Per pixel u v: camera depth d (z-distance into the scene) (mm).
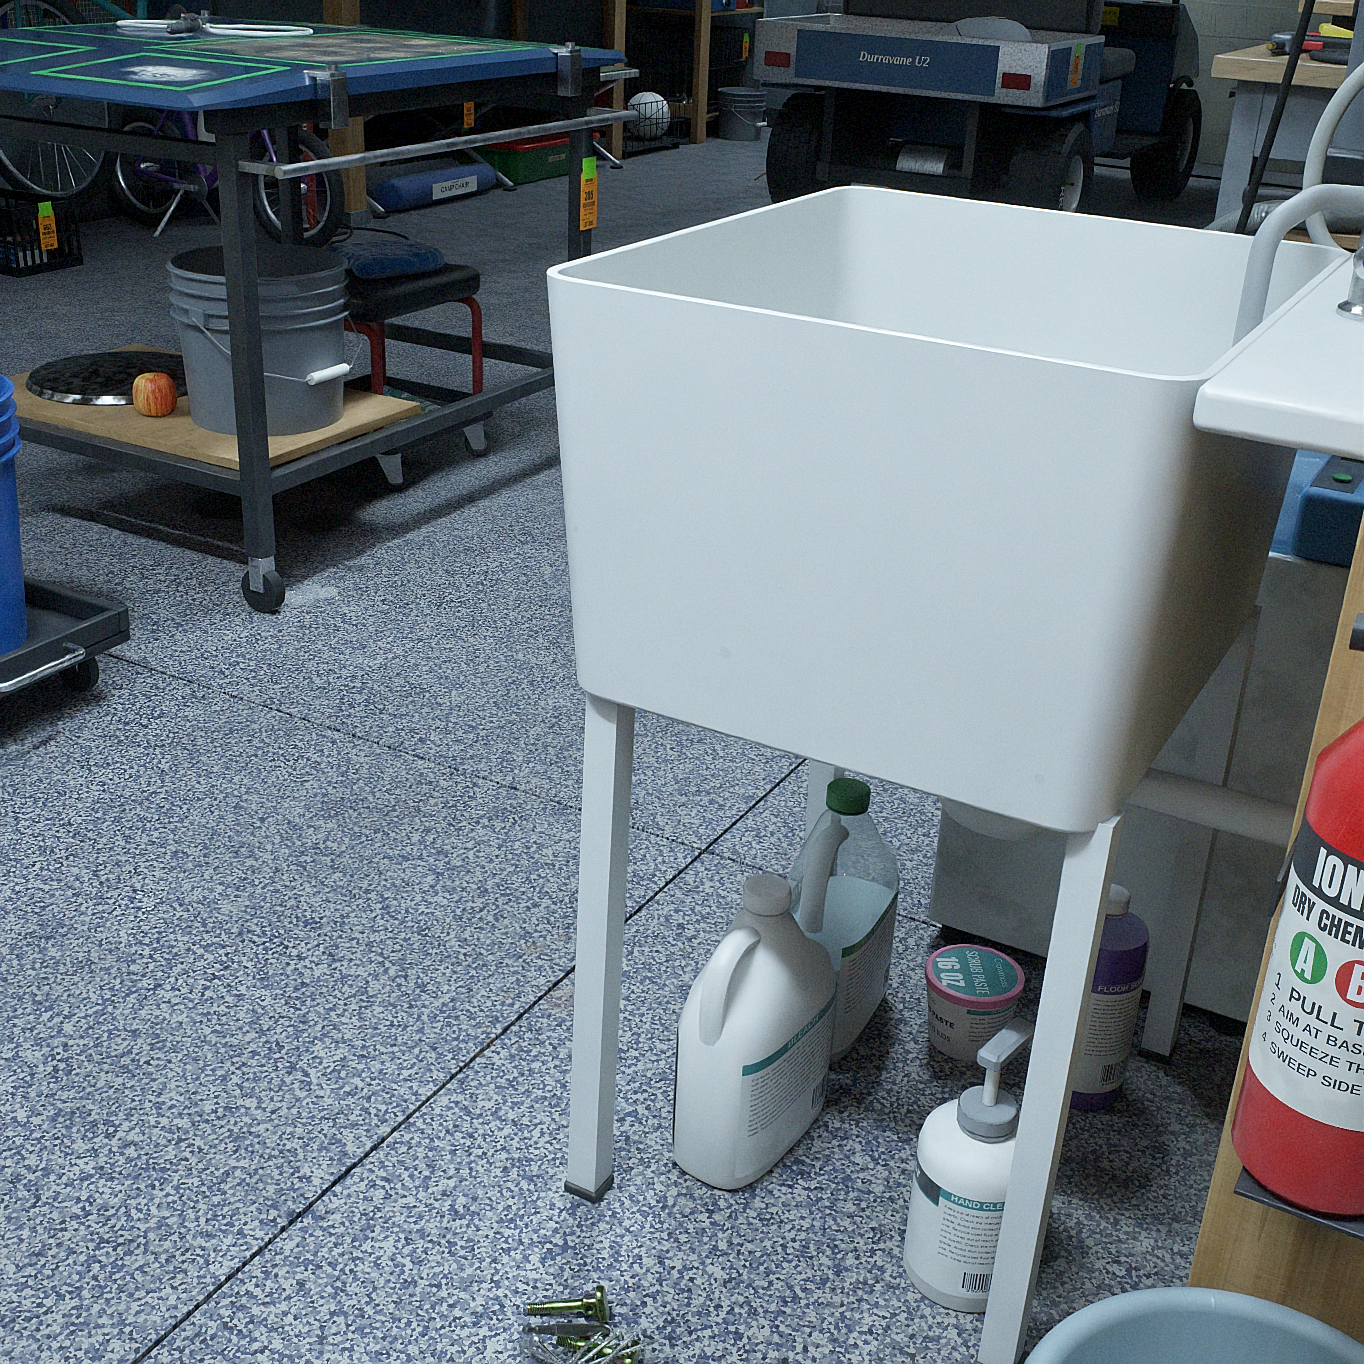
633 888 2059
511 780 2294
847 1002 1726
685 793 2281
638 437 1223
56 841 2102
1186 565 1145
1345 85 1792
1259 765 1692
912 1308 1460
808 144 6122
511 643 2708
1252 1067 1000
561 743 2399
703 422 1190
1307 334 1138
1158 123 6965
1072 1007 1239
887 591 1171
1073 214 1551
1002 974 1771
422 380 4112
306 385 2832
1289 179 7688
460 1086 1706
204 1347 1388
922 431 1107
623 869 1444
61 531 3082
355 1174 1583
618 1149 1630
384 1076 1715
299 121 2551
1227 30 7592
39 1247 1481
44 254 5049
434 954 1915
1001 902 1904
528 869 2089
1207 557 1216
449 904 2010
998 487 1096
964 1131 1425
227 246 2520
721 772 2340
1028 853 1863
